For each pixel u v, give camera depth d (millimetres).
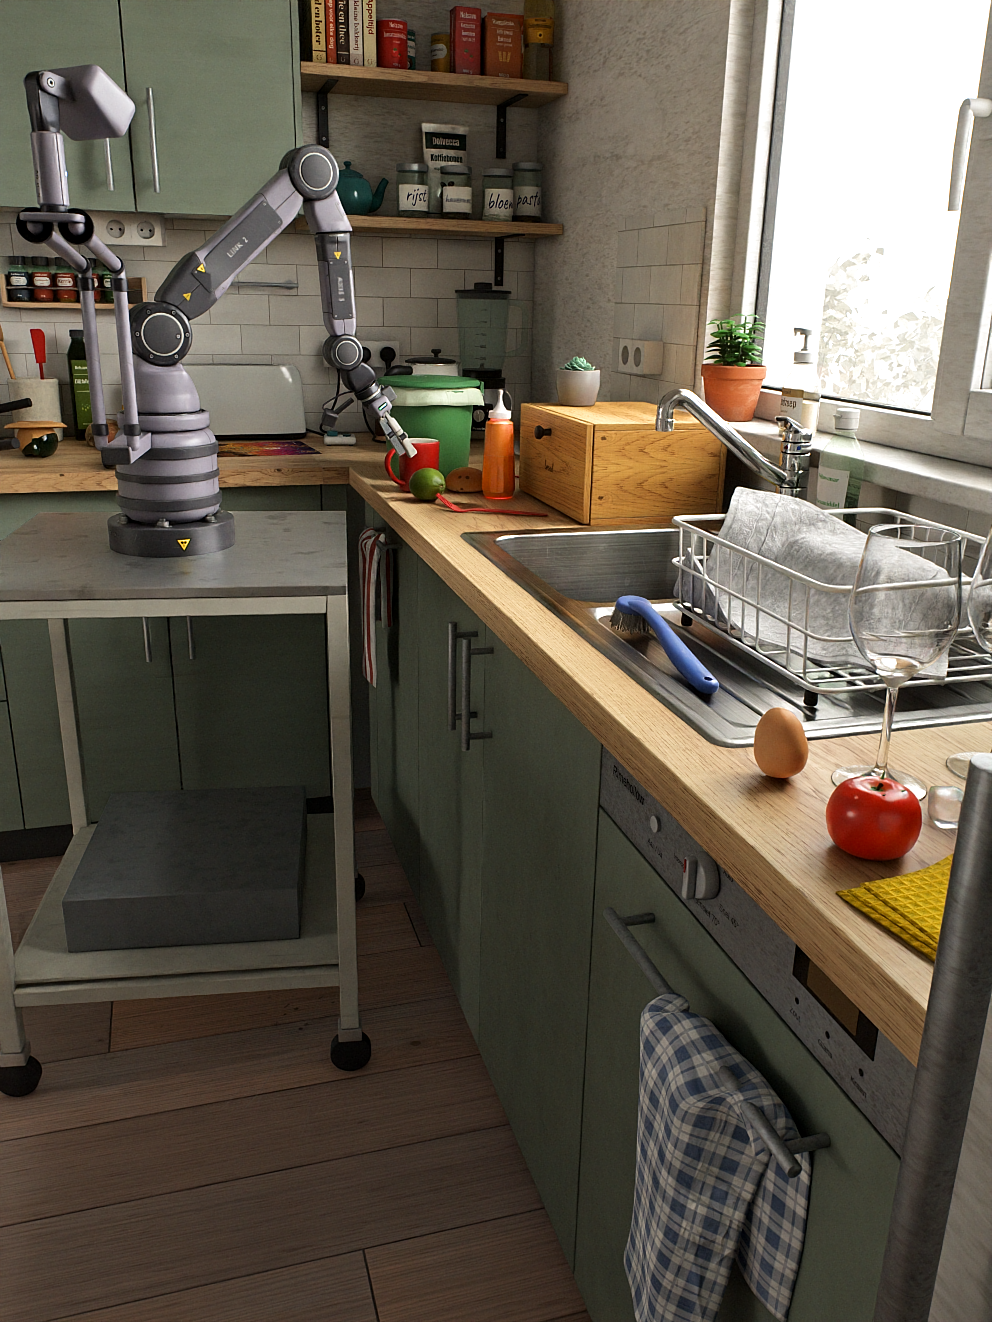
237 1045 1937
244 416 2738
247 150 2374
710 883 895
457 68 2583
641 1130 908
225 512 1861
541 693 1319
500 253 2928
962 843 406
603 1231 1246
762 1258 844
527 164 2762
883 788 747
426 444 2052
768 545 1294
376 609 2232
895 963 629
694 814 844
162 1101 1800
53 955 1810
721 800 830
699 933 943
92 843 1971
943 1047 428
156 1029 1974
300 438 2828
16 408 2511
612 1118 1189
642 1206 925
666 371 2214
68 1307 1433
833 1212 767
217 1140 1720
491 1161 1690
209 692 2495
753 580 1295
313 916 1939
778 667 1065
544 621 1278
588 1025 1243
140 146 2312
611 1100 1188
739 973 877
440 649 1830
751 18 1905
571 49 2602
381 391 1904
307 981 1804
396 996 2082
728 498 2005
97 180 2309
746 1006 870
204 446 1736
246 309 2792
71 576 1608
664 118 2161
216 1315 1426
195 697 2489
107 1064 1883
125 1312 1428
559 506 1914
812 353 1684
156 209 2359
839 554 1202
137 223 2483
